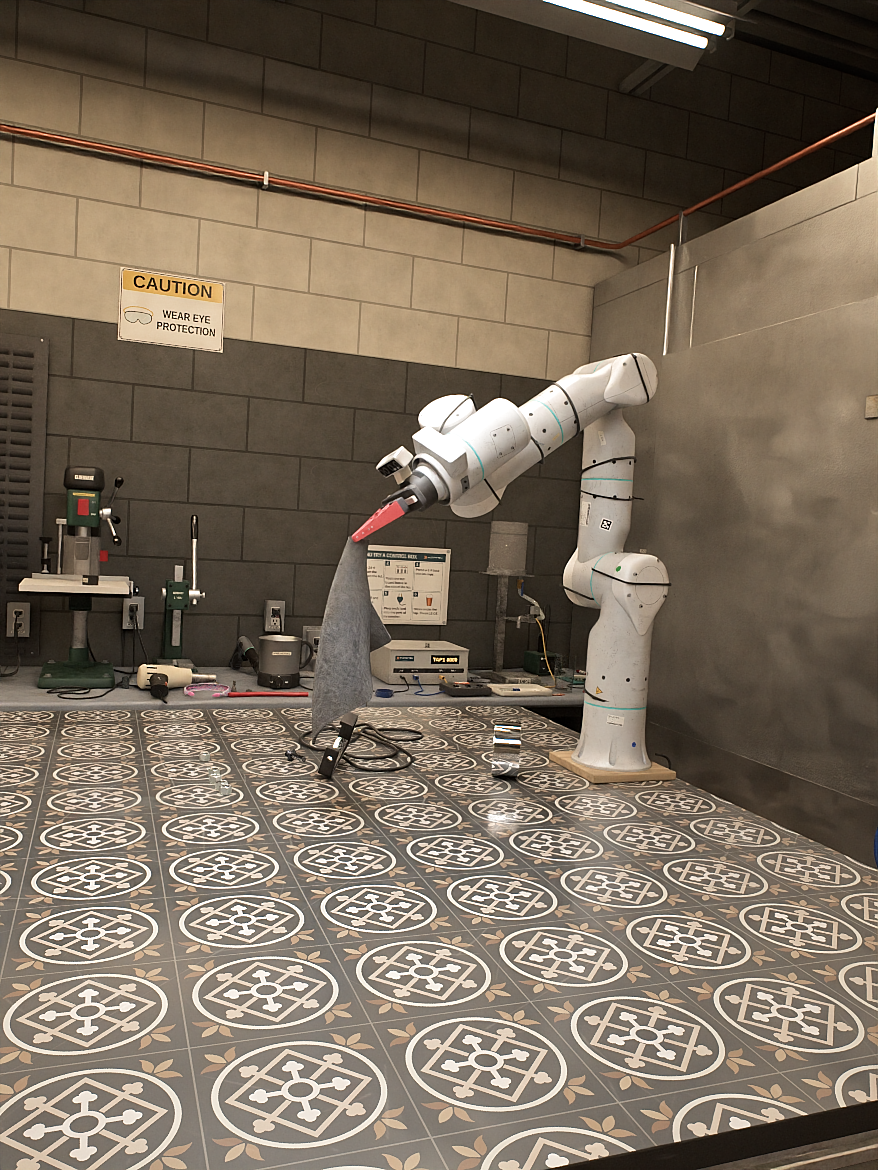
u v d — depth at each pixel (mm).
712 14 2698
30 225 3029
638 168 3825
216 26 3187
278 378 3360
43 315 3065
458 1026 839
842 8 3680
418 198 3496
